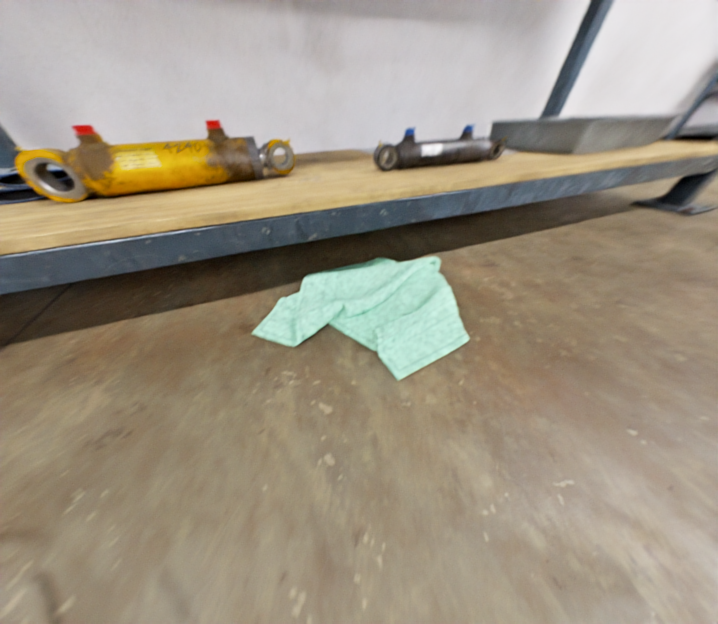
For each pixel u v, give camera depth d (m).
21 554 0.189
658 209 0.751
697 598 0.161
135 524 0.200
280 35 0.684
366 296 0.406
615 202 0.827
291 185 0.411
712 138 1.711
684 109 1.431
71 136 0.673
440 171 0.465
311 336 0.367
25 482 0.227
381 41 0.767
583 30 0.839
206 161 0.387
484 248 0.583
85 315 0.426
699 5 1.047
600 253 0.543
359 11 0.706
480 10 0.801
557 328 0.363
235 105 0.747
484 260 0.536
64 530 0.199
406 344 0.341
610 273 0.477
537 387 0.287
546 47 0.946
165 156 0.366
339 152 0.775
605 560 0.176
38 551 0.190
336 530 0.193
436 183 0.389
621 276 0.467
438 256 0.558
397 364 0.315
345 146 0.930
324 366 0.322
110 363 0.338
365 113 0.881
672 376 0.292
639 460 0.225
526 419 0.258
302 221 0.353
